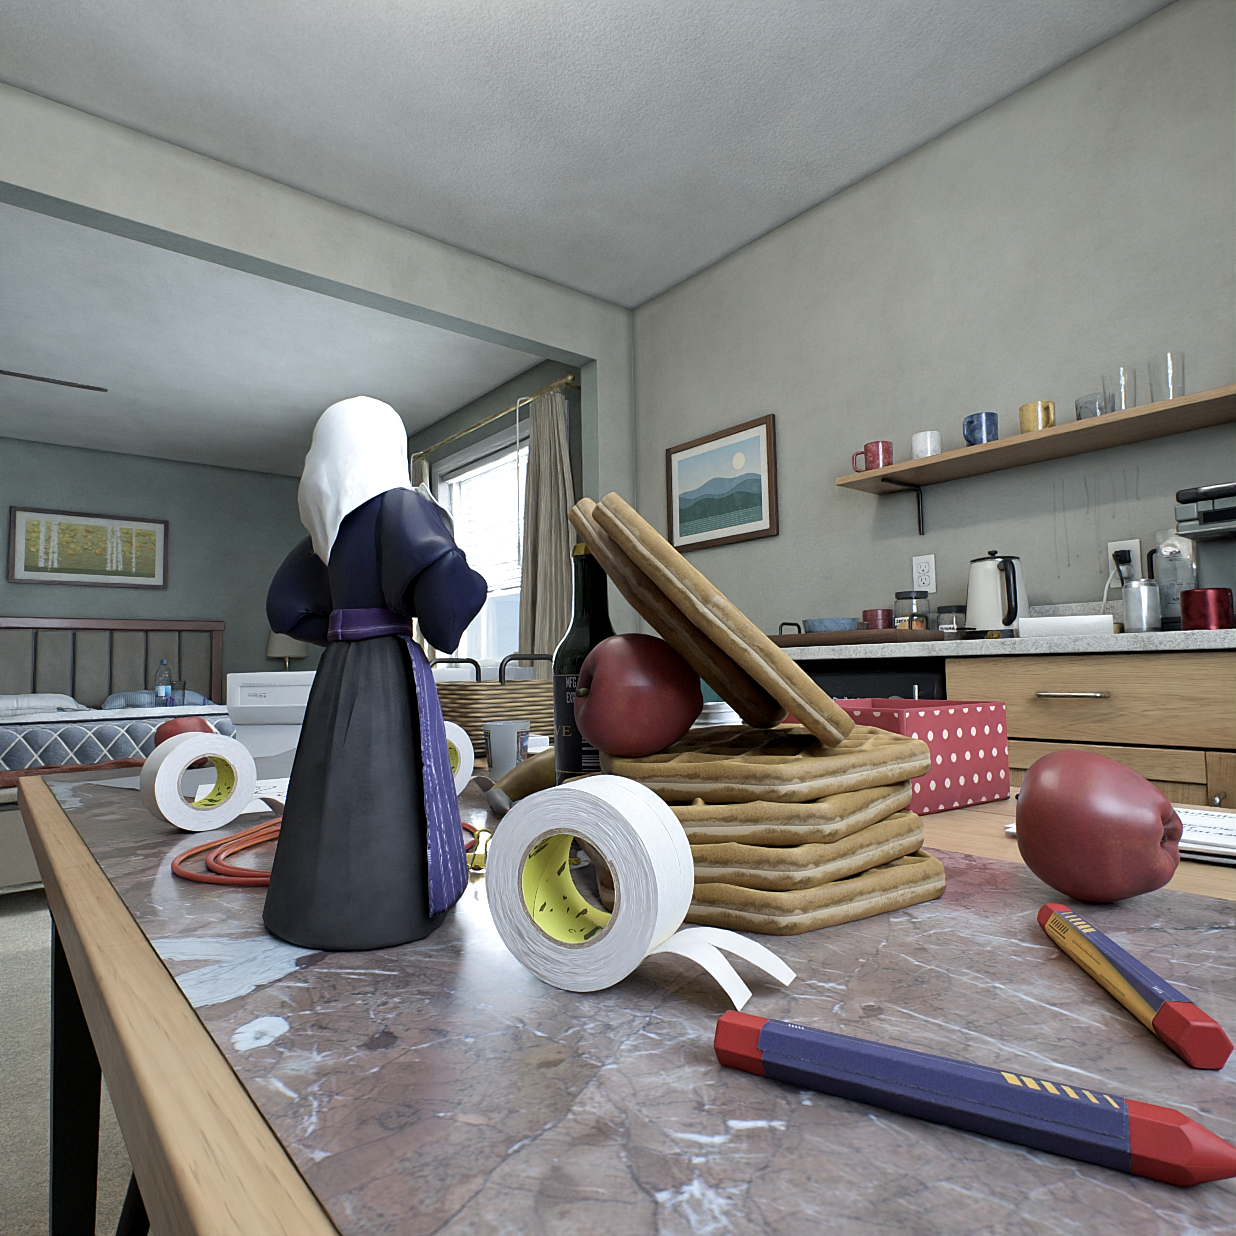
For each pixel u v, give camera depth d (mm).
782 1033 213
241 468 5924
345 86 2095
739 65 2049
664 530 3241
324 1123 197
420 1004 267
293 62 2009
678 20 1903
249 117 2204
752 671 357
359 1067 225
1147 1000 235
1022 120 2151
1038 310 2105
